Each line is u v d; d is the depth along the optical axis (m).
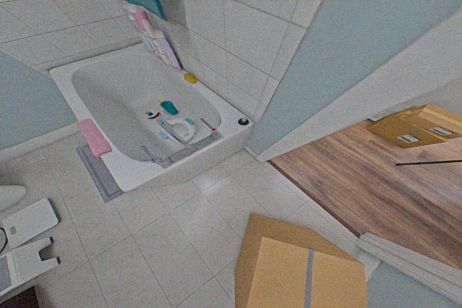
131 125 0.765
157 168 0.414
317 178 0.850
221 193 0.808
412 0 0.111
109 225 0.732
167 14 0.387
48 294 0.609
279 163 0.895
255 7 0.198
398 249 0.568
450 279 0.416
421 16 0.113
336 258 0.439
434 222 0.742
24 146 0.879
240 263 0.596
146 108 0.949
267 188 0.822
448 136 0.752
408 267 0.500
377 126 0.959
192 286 0.622
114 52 0.693
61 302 0.598
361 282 0.413
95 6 0.547
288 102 0.303
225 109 0.521
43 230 0.700
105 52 0.693
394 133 0.914
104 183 0.822
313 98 0.248
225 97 0.526
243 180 0.843
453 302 0.404
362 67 0.165
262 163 0.895
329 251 0.471
